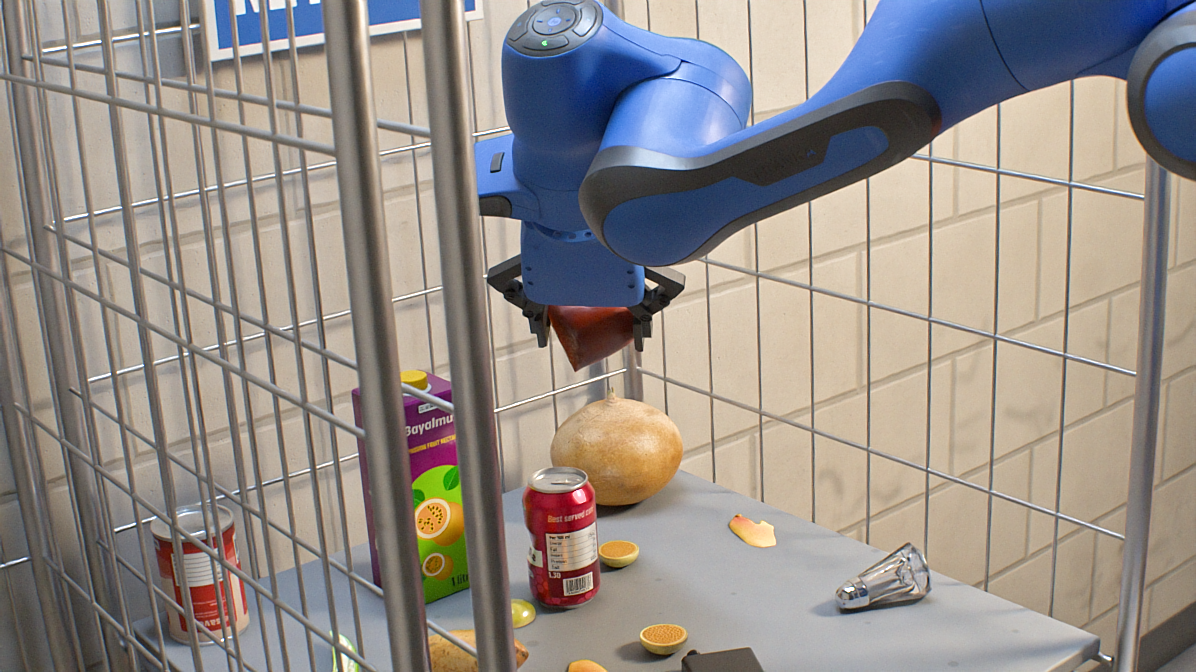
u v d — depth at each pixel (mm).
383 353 771
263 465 1563
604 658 1359
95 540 1409
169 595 1398
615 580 1500
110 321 1425
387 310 768
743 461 2004
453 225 784
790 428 2048
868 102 981
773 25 1875
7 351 1317
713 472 1728
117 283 1421
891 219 2087
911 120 985
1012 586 2472
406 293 1628
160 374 1469
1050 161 2291
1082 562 2597
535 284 1303
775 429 2030
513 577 1516
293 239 1530
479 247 796
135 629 1440
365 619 1446
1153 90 870
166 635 1427
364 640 1407
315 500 876
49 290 1333
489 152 1236
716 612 1428
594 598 1467
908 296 2143
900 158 1009
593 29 1092
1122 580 1313
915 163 2094
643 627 1408
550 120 1123
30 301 1370
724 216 1056
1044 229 2317
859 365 2108
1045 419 2426
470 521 838
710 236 1071
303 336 1561
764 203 1045
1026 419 2392
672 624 1378
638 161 1051
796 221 1972
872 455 2168
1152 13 928
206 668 1366
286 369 1556
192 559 1378
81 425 1378
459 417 820
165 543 1377
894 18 990
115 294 1422
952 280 2198
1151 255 1214
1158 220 1203
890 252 2100
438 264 1645
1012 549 2447
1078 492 2538
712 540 1572
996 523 2401
